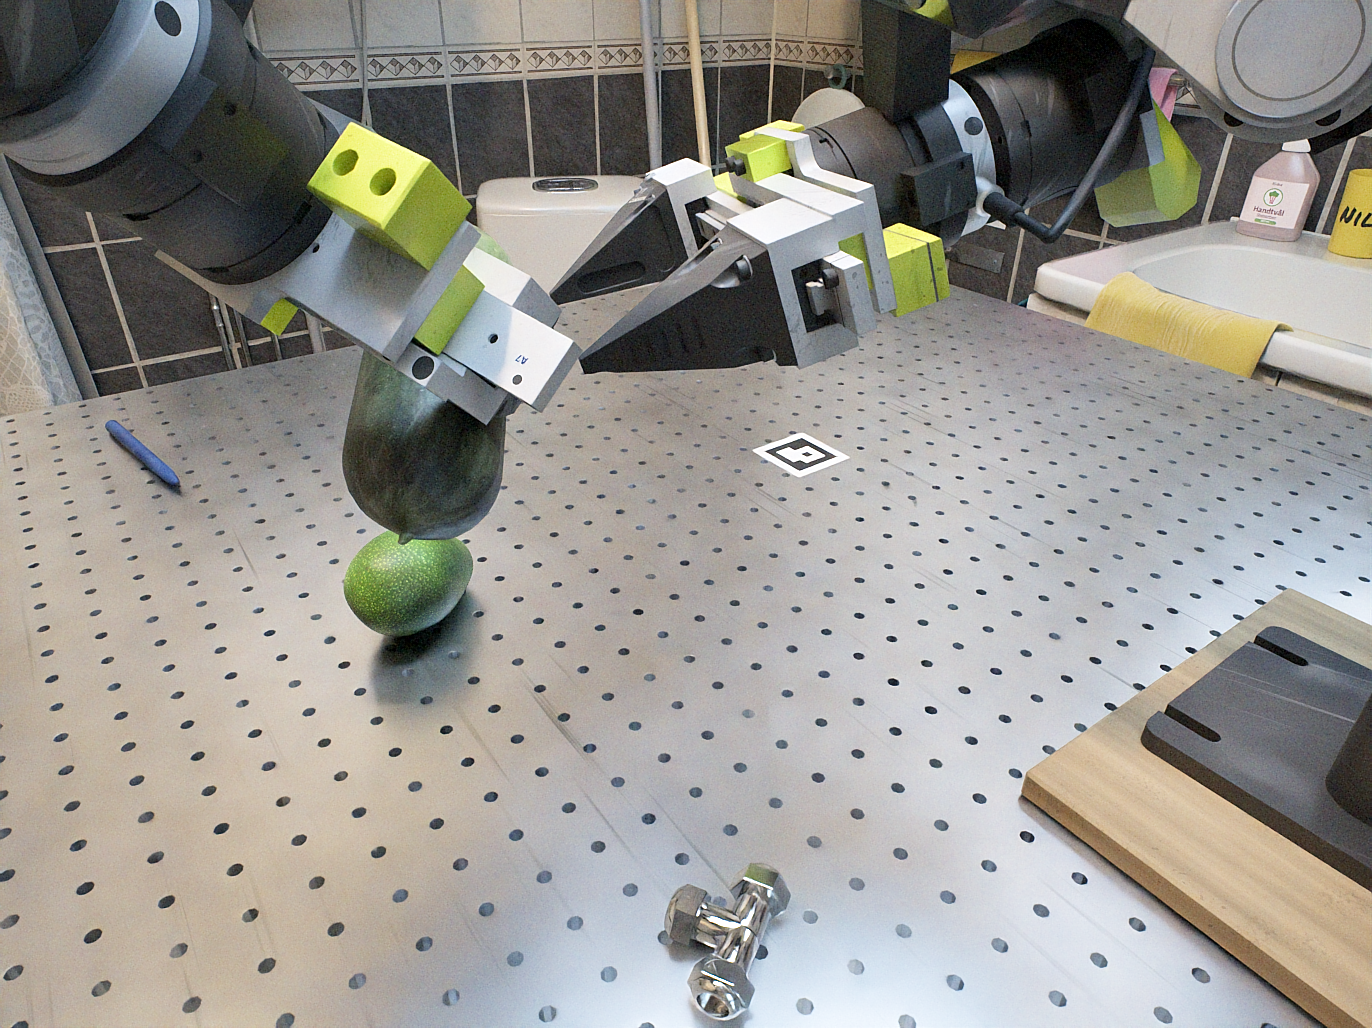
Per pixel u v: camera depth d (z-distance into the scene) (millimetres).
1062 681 465
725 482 644
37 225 1366
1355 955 320
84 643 486
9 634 492
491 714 442
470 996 320
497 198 1563
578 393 778
